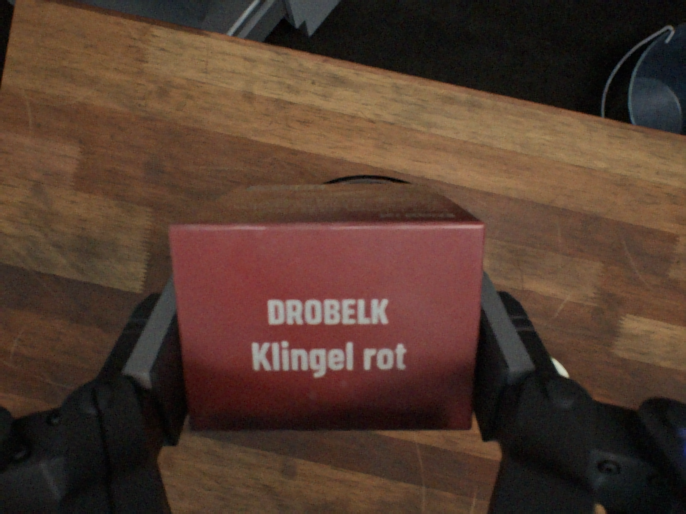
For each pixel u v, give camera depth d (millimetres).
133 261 455
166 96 445
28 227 455
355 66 440
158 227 453
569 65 1251
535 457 74
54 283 458
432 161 444
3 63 1279
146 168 450
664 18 1240
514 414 89
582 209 444
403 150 444
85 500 62
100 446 75
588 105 1257
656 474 79
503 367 92
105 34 443
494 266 449
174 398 100
